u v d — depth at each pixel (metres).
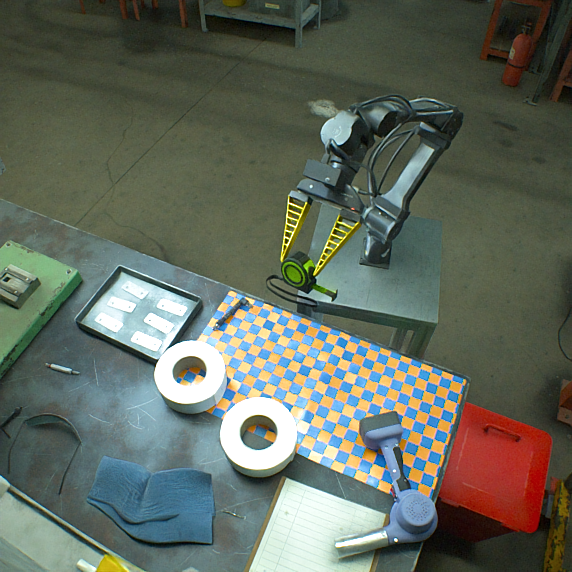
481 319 2.197
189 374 1.167
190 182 2.850
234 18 3.896
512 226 2.551
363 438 1.018
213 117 3.256
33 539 0.590
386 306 1.221
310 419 1.085
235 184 2.823
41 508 0.604
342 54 3.759
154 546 0.928
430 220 1.399
